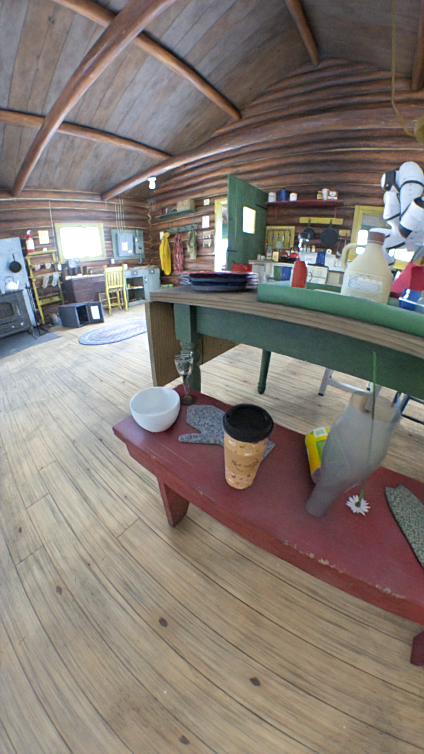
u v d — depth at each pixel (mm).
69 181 2590
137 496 817
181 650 381
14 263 2540
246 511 351
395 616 385
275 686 297
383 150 1574
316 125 1221
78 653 337
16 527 621
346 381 1645
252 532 366
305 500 363
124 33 422
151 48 968
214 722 232
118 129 1994
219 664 352
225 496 378
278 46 1128
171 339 786
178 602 495
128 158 2639
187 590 527
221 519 417
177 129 2328
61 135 1708
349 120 1054
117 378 1663
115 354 2087
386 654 306
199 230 3768
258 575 565
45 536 619
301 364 1904
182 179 3393
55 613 414
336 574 257
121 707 245
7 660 267
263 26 887
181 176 3338
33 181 2206
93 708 231
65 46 722
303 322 392
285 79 1597
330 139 1853
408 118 802
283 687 292
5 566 490
